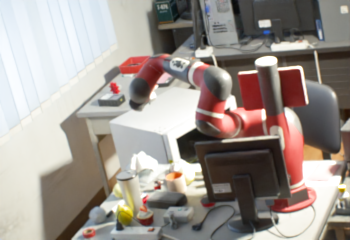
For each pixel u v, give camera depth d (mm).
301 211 3605
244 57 5567
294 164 3590
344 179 3923
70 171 5456
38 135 5157
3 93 4746
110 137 5928
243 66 5733
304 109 4469
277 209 3630
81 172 5572
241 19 5970
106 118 5178
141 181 4130
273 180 3476
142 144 4535
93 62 5597
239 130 3600
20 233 4953
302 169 3623
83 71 5493
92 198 5673
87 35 5542
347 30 5365
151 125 4504
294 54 5438
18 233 4936
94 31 5632
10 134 4793
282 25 5522
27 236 5013
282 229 3506
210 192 3609
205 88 3301
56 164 5317
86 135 5648
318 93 4359
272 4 5489
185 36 6532
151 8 6576
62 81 5278
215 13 5713
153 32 6588
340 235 3521
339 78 5531
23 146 5016
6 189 4853
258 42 5705
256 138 3448
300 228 3485
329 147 4394
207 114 3292
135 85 3580
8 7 4810
